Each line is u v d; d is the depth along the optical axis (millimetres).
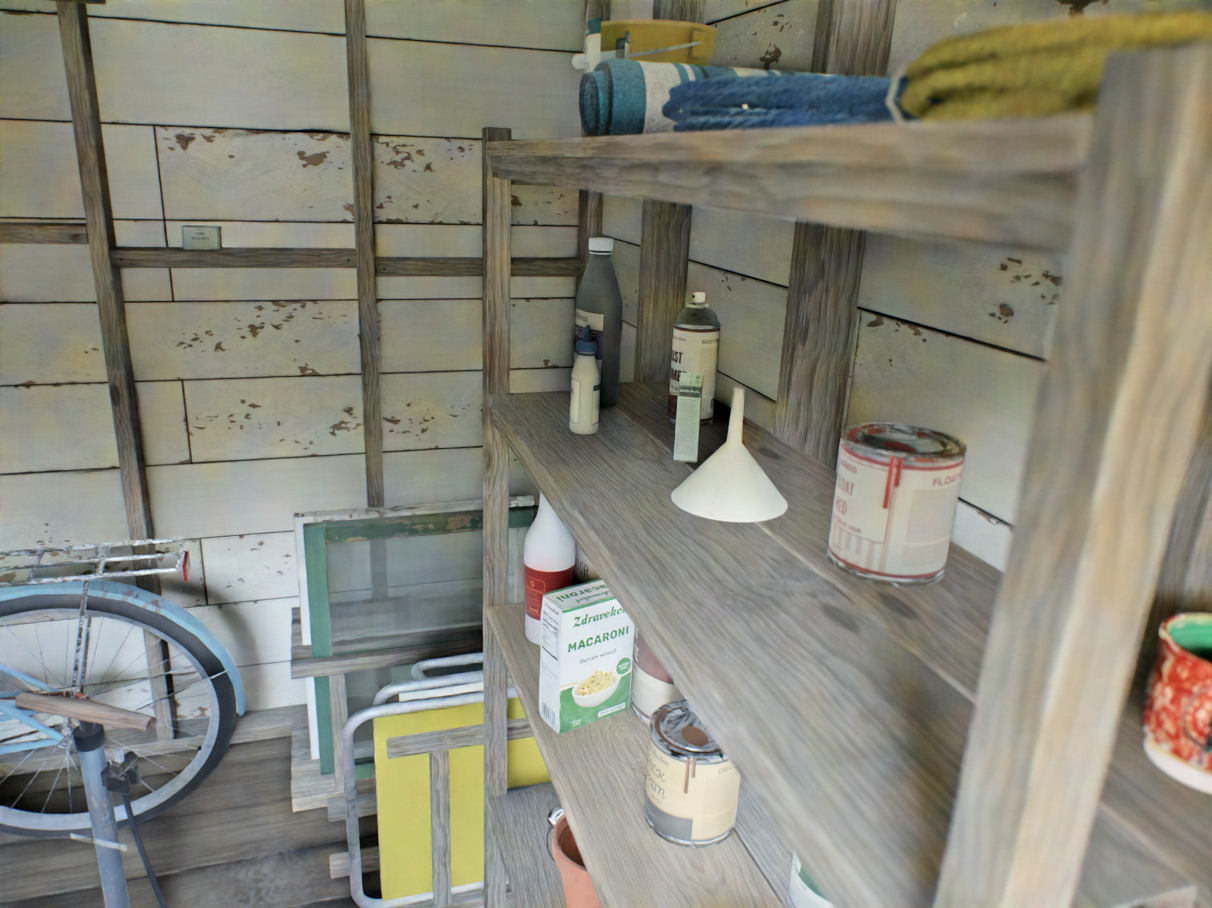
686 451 1123
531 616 1411
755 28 1428
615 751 1173
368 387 2163
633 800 1084
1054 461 330
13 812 1949
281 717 2406
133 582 2231
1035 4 887
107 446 2114
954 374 1034
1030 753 350
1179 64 274
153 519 2199
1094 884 476
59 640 2223
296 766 2162
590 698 1214
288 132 2018
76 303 2002
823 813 521
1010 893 368
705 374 1263
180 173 1980
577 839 1036
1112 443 307
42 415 2052
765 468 1115
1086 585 324
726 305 1586
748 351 1516
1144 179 288
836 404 1242
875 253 1162
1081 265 313
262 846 2011
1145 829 517
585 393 1202
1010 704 359
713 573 823
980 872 382
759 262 1463
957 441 822
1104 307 305
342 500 2326
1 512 2091
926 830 511
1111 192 300
